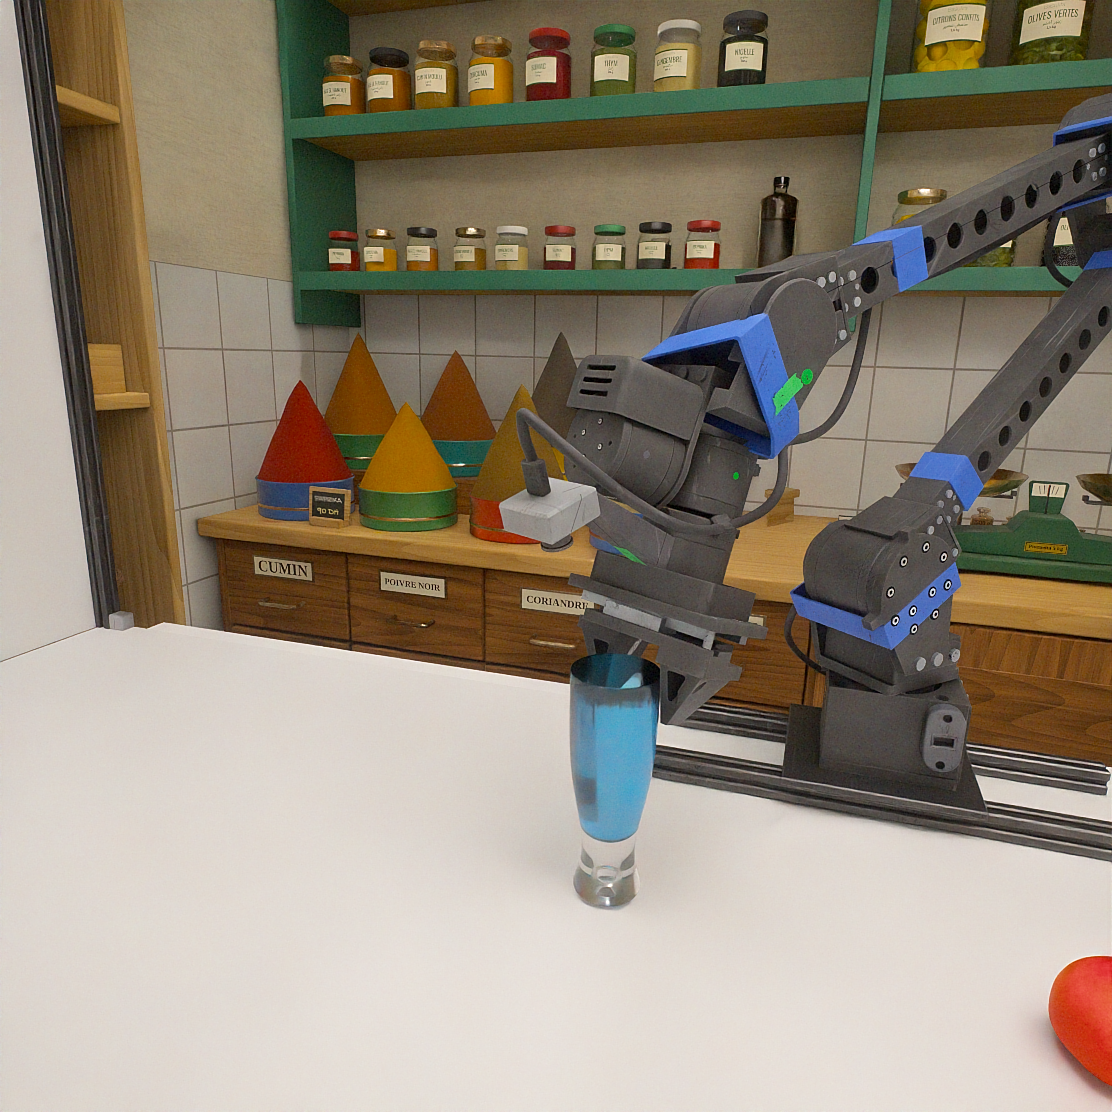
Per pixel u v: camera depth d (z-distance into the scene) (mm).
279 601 1545
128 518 1169
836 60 1525
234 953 435
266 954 434
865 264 480
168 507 1150
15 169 784
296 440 1531
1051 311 627
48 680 778
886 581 519
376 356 1973
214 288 1543
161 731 682
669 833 555
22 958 427
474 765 640
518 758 653
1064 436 1550
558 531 374
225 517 1553
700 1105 353
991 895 499
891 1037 392
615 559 470
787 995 416
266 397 1717
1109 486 1180
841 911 481
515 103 1494
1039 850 547
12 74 772
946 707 554
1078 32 1262
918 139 1513
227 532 1520
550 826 560
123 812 563
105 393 1060
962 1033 395
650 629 447
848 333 466
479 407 1670
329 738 678
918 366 1601
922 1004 413
